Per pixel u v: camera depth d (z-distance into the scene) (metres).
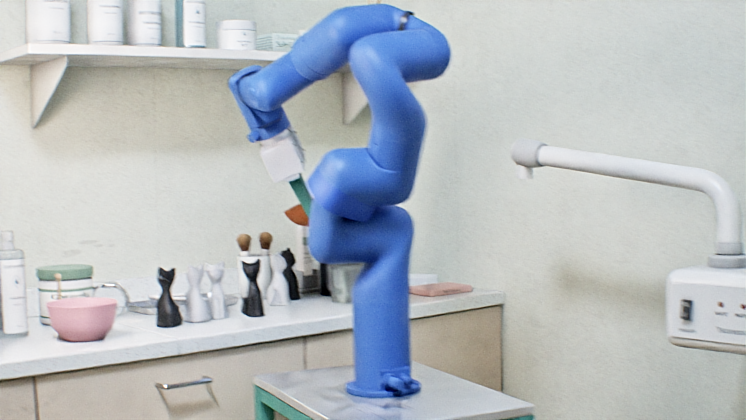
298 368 1.974
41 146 2.077
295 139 2.006
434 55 1.605
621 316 2.082
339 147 2.582
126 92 2.200
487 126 2.341
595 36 2.091
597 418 2.141
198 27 2.127
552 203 2.208
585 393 2.163
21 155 2.049
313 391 1.736
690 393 1.959
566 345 2.198
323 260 1.673
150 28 2.073
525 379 2.293
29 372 1.611
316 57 1.699
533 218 2.251
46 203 2.088
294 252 2.502
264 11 2.425
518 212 2.284
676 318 1.561
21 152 2.049
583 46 2.117
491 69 2.320
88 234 2.152
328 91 2.555
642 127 2.017
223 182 2.368
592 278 2.135
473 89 2.367
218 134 2.355
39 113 2.020
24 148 2.053
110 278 2.188
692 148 1.931
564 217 2.185
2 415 1.591
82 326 1.739
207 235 2.344
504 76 2.292
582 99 2.129
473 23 2.354
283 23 2.461
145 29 2.068
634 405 2.065
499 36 2.295
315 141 2.534
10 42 2.023
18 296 1.794
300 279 2.366
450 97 2.425
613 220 2.086
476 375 2.290
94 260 2.163
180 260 2.300
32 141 2.063
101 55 1.933
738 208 1.567
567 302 2.190
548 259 2.225
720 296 1.498
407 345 1.711
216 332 1.852
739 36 1.833
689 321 1.543
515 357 2.313
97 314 1.747
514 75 2.269
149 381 1.767
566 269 2.188
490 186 2.344
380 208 1.697
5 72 2.019
